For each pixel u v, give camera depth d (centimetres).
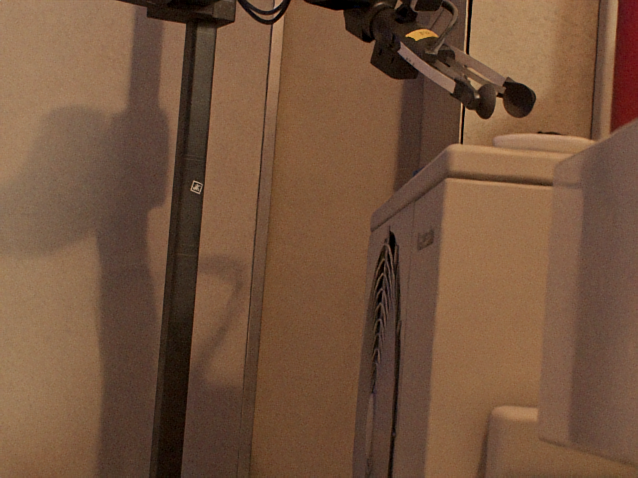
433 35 204.0
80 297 283.4
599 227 112.1
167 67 286.8
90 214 284.4
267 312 285.6
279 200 287.0
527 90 195.6
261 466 283.8
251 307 283.5
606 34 234.5
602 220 111.4
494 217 146.4
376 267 199.4
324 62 289.0
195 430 283.0
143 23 287.1
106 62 286.3
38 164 284.5
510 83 197.6
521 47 239.7
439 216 147.7
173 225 247.7
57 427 281.8
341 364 285.7
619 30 153.5
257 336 283.2
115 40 286.7
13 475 280.8
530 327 145.9
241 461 281.7
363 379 203.8
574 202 120.8
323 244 286.9
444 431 144.9
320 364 285.5
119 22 286.9
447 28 201.5
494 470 140.1
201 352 283.9
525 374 145.6
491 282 146.0
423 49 200.1
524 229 146.4
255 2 288.4
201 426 283.1
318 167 287.8
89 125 285.4
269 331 285.4
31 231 283.7
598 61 237.5
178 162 248.4
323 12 289.6
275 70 286.4
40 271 283.3
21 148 284.5
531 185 146.9
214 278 284.9
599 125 233.9
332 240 287.0
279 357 285.2
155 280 284.3
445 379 145.2
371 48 289.6
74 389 282.3
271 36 287.0
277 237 286.6
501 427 140.0
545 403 125.4
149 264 284.4
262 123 287.1
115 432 282.2
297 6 289.4
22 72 285.4
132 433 282.4
